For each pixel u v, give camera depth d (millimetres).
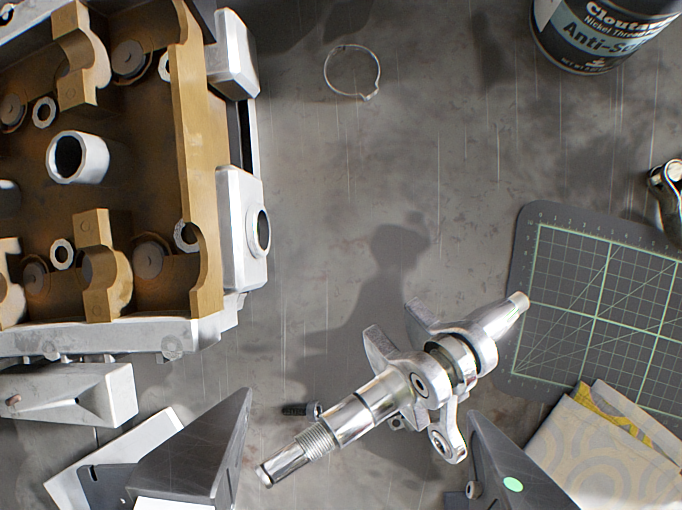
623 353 191
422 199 215
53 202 237
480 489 118
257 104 224
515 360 232
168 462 125
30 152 224
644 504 213
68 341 244
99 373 349
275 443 350
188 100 155
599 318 191
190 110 159
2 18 150
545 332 213
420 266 236
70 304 264
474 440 128
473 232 210
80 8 139
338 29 176
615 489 223
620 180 148
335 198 238
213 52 162
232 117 222
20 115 207
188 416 375
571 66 125
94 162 178
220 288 220
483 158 184
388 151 208
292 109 217
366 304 265
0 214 239
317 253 262
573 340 206
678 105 109
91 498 458
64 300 264
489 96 162
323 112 211
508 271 211
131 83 174
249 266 232
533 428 247
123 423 412
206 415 143
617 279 174
